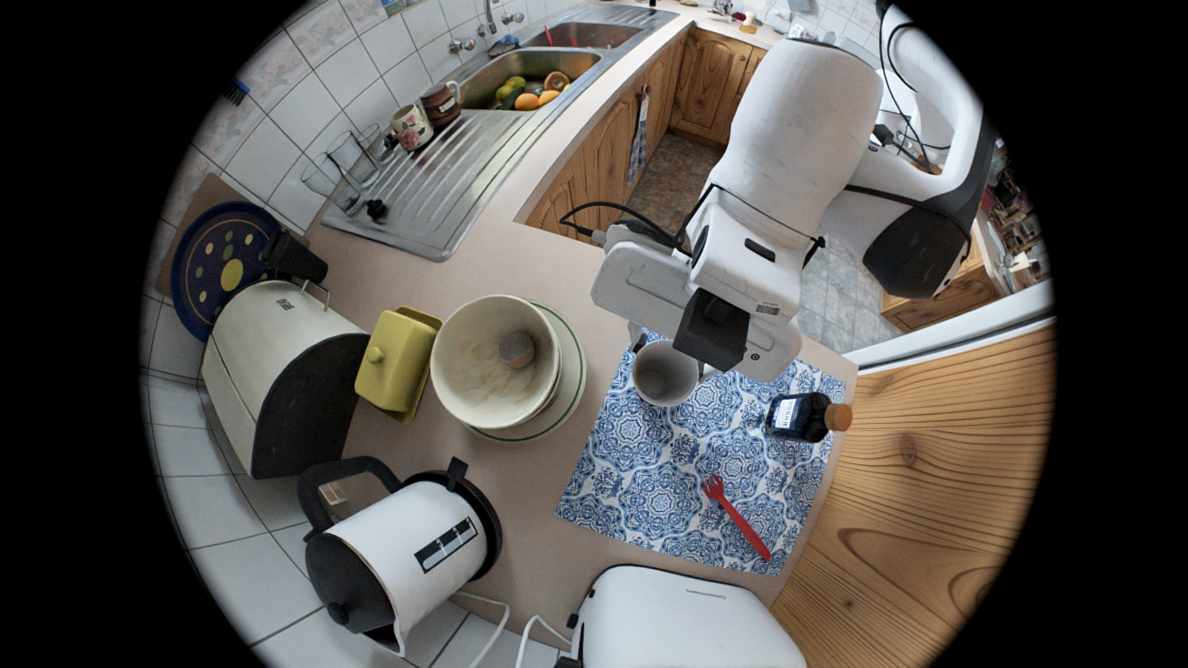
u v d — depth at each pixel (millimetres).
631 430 371
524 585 326
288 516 246
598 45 812
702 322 169
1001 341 109
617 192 1075
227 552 97
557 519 349
